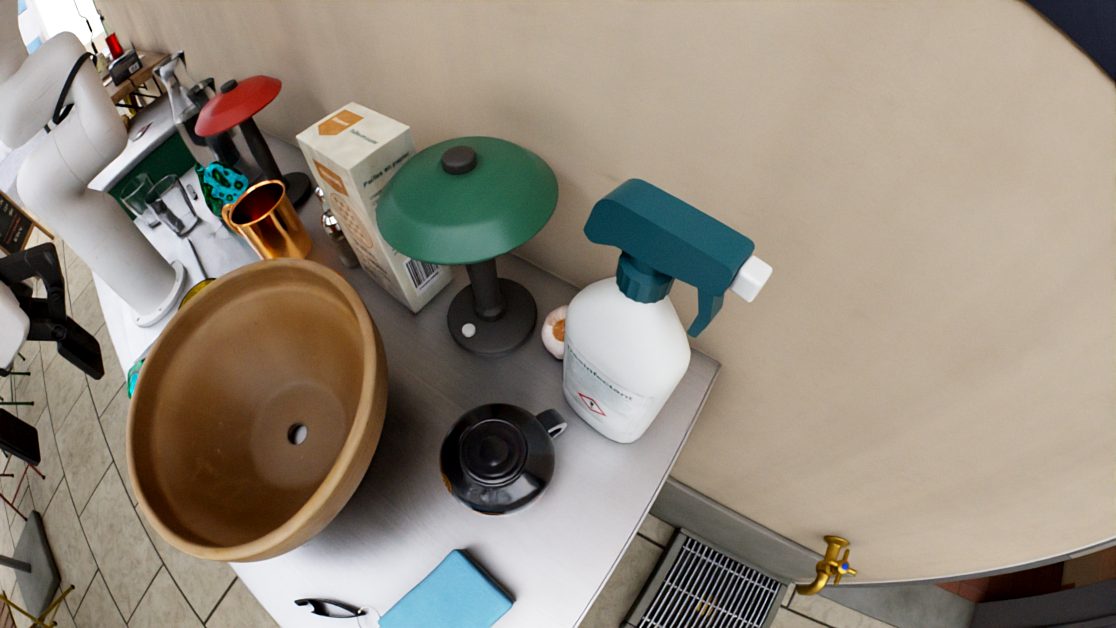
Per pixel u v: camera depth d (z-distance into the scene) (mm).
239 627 846
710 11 196
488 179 283
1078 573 684
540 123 337
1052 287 156
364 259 449
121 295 380
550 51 276
